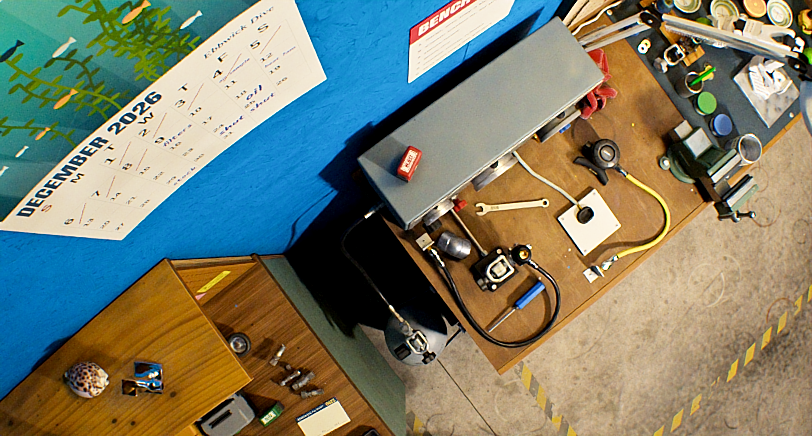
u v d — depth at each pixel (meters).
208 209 0.889
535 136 1.431
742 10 1.570
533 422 2.433
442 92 1.327
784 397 2.439
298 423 1.534
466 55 1.140
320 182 1.325
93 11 0.307
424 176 1.153
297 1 0.489
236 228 1.150
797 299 2.451
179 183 0.679
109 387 0.941
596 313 2.446
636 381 2.439
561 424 2.432
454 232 1.551
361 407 1.538
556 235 1.552
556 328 1.546
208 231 1.012
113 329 0.943
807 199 2.464
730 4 1.552
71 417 0.939
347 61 0.721
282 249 1.903
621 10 1.566
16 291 0.590
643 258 1.552
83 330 0.943
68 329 0.894
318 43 0.607
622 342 2.443
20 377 0.917
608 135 1.560
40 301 0.679
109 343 0.943
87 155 0.457
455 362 2.438
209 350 0.944
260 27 0.479
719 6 1.560
